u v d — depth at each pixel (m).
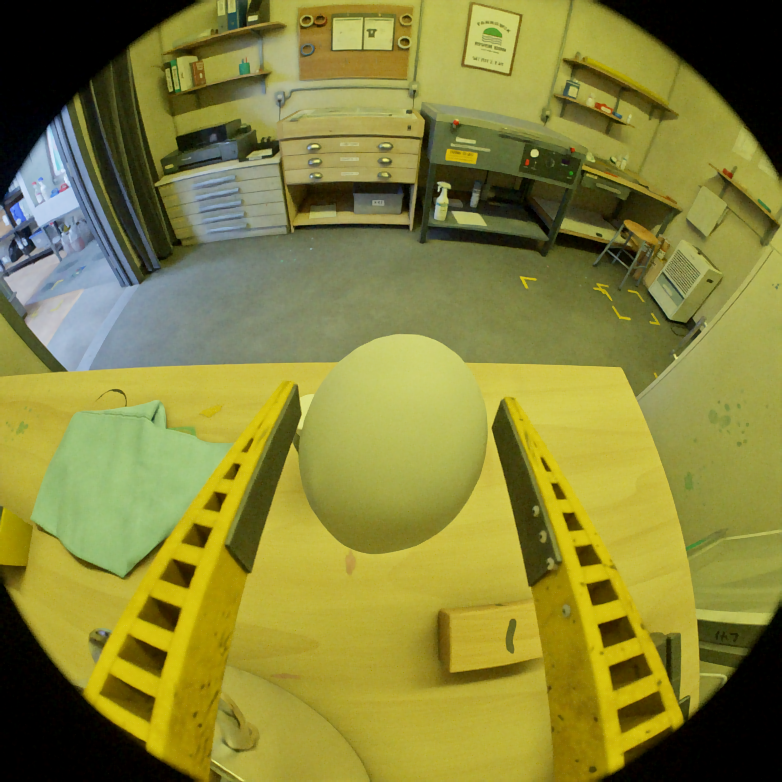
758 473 0.529
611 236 2.275
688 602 0.195
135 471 0.238
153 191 1.585
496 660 0.159
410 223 2.180
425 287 1.839
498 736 0.144
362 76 1.632
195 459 0.254
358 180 1.839
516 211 2.326
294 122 1.436
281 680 0.166
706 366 0.776
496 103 1.833
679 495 0.871
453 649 0.164
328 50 1.412
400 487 0.075
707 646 0.200
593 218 2.470
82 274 1.916
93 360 1.378
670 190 1.831
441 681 0.176
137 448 0.248
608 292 2.062
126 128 1.044
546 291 1.946
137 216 1.483
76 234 2.242
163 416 0.275
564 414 0.321
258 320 1.603
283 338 1.538
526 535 0.065
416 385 0.080
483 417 0.091
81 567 0.178
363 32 1.299
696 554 0.532
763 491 0.498
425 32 1.331
